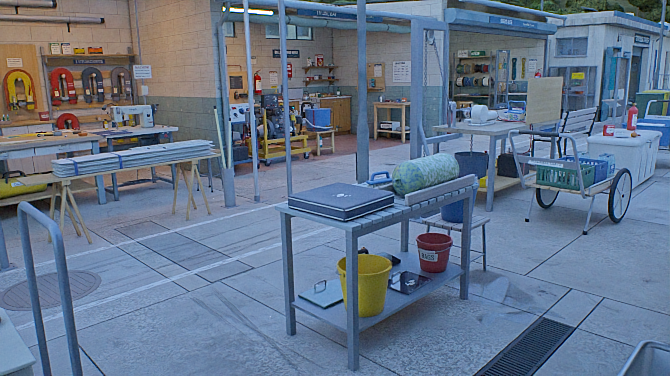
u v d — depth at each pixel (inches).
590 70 506.81
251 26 382.42
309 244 159.82
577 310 110.90
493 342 98.96
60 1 284.42
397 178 98.06
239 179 263.39
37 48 279.73
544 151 331.06
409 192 99.02
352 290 86.79
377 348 98.12
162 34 286.34
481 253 133.78
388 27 343.47
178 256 151.45
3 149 184.39
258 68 393.18
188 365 93.48
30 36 276.15
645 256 141.44
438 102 376.97
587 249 148.61
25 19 269.77
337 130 437.04
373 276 91.28
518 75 524.74
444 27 176.95
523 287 123.85
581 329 102.79
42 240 169.16
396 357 94.78
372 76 418.62
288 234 98.64
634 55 666.81
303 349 98.41
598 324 104.35
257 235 170.04
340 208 85.35
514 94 511.13
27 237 67.02
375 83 417.65
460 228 122.79
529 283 126.07
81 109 302.54
